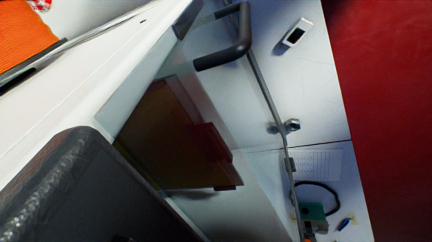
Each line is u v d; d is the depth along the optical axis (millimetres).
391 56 1273
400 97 1406
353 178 635
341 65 1361
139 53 122
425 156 1634
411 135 1553
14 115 112
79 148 64
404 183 1834
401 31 1188
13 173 60
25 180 55
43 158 60
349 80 1408
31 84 180
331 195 700
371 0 1133
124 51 129
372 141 1650
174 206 492
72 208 57
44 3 493
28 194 51
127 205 72
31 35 219
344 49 1302
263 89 440
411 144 1597
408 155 1659
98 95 90
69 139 65
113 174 70
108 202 66
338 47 1302
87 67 134
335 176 644
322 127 552
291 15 414
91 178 64
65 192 57
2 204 50
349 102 1499
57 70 181
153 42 138
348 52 1308
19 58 203
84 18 505
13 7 214
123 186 72
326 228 685
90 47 215
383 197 1985
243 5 234
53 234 51
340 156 594
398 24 1172
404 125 1518
